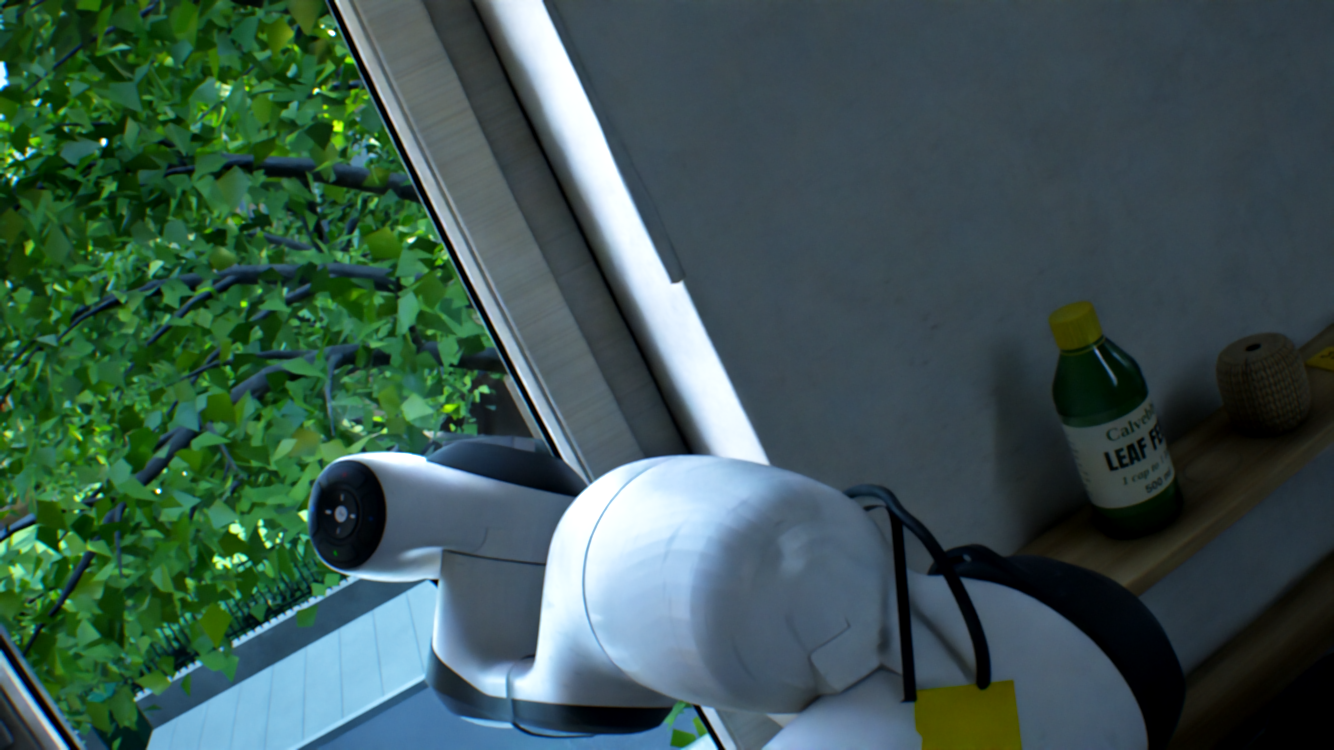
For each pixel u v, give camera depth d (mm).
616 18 751
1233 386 882
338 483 660
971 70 861
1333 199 1034
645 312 942
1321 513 1072
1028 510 924
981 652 373
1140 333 951
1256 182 990
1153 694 390
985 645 375
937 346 873
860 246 839
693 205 787
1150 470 820
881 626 404
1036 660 383
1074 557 854
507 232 951
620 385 1027
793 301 823
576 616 477
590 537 468
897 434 868
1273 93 989
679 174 780
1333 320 1049
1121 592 413
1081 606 402
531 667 588
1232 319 993
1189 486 874
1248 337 913
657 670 429
